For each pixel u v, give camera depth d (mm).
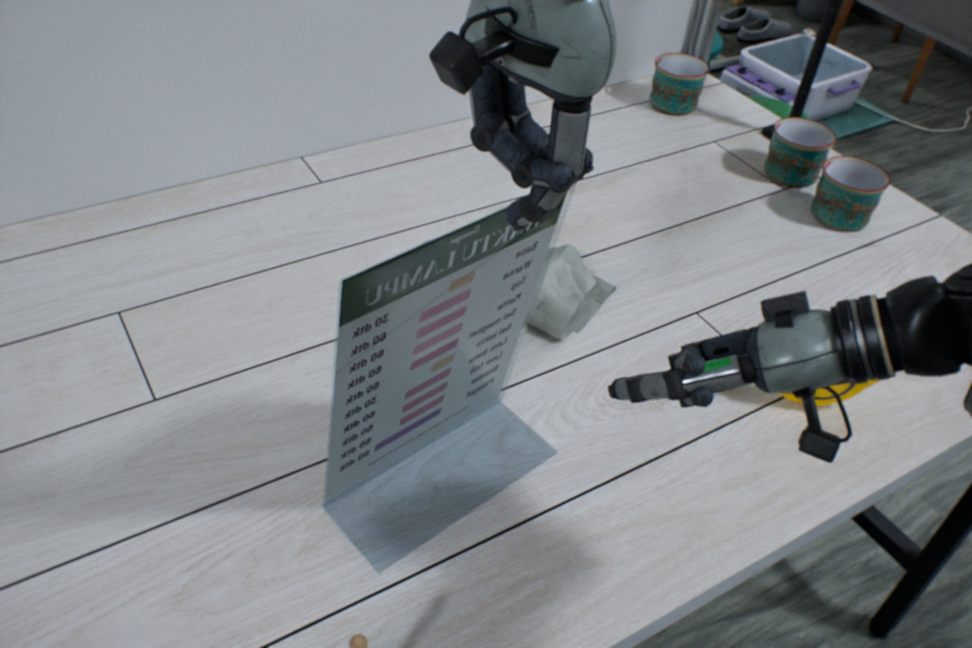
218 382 870
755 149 1305
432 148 1246
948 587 1591
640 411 876
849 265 1093
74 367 873
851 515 827
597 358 932
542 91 460
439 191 1162
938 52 3509
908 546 1395
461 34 407
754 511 790
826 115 2959
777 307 602
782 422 877
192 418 832
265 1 1042
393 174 1187
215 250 1033
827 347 569
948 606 1560
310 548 731
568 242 1091
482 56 424
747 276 1061
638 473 815
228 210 1097
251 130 1139
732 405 891
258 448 809
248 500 764
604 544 753
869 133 2934
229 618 678
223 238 1052
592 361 928
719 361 594
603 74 448
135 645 657
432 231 1091
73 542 721
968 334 539
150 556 715
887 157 2814
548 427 852
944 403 914
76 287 966
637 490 800
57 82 973
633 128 1331
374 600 698
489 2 448
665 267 1064
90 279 978
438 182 1179
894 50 3495
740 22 3524
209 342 913
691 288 1036
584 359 930
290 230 1073
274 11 1055
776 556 776
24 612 671
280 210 1104
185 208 1094
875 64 3377
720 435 859
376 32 1147
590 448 835
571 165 491
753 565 755
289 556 724
